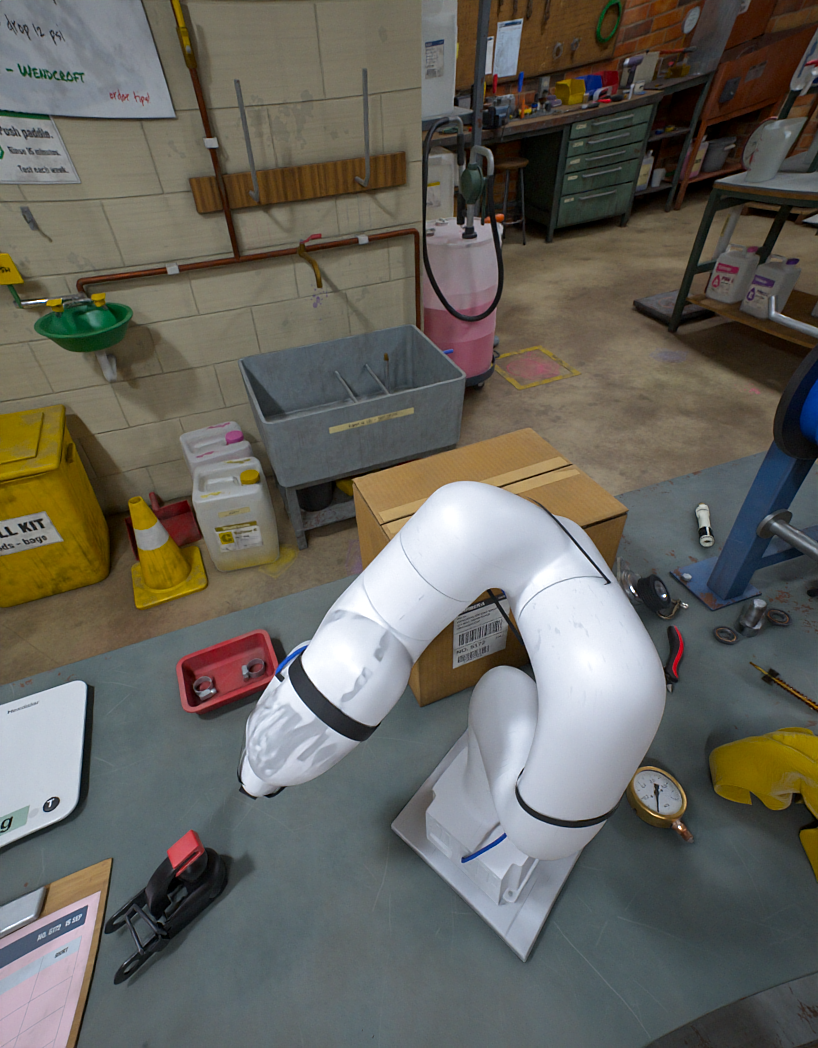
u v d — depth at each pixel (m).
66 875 0.750
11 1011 0.673
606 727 0.364
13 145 1.872
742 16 5.534
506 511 0.400
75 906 0.722
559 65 5.188
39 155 1.896
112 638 2.133
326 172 2.150
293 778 0.458
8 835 0.775
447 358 2.297
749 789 0.773
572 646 0.371
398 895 0.703
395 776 0.807
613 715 0.359
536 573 0.417
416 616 0.421
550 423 3.074
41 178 1.924
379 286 2.489
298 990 0.650
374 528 0.824
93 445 2.470
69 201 1.975
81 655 2.084
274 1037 0.629
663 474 2.682
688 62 5.394
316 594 1.072
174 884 0.729
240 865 0.738
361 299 2.495
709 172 5.800
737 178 3.267
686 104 5.509
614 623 0.374
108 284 2.141
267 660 0.958
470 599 0.420
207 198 2.069
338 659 0.410
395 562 0.420
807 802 0.750
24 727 0.886
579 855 0.726
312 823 0.768
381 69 2.061
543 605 0.401
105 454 2.511
